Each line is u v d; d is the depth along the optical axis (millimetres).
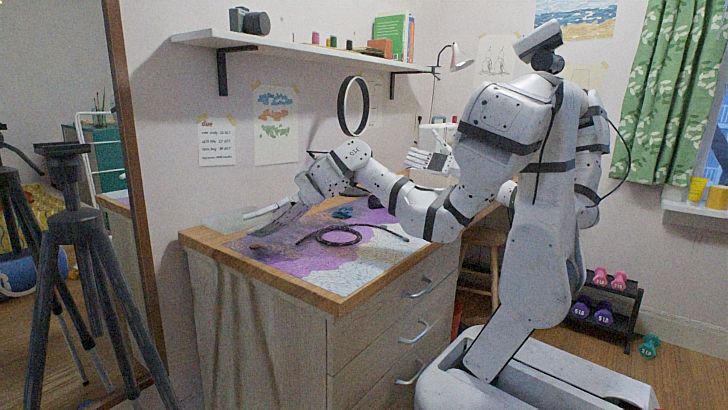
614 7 1701
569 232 887
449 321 1428
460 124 719
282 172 1414
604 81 1783
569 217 875
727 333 1679
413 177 1712
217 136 1164
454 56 1699
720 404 1442
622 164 1754
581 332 1897
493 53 2061
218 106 1150
